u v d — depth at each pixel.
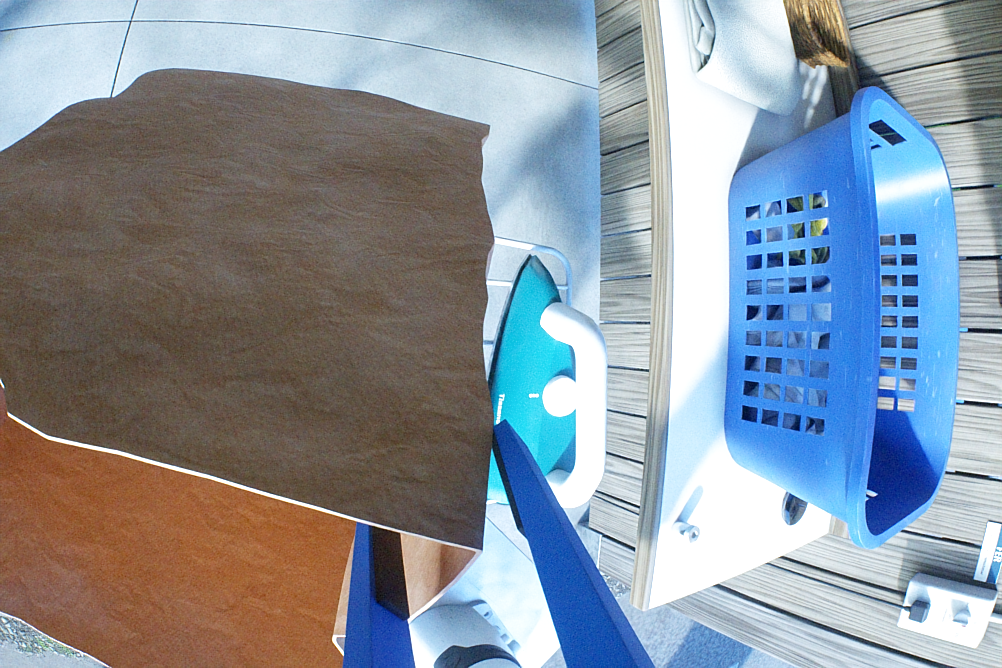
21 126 1.005
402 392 0.133
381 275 0.180
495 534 0.821
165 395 0.112
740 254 0.761
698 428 0.767
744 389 0.800
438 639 0.719
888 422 0.796
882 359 0.910
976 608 0.606
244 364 0.128
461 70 1.560
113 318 0.121
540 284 0.630
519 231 1.657
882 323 0.912
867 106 0.532
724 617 1.212
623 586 1.894
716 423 0.785
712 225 0.771
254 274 0.159
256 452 0.107
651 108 0.748
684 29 0.753
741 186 0.758
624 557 1.569
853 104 0.538
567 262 0.700
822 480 0.603
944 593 0.678
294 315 0.148
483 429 0.132
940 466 0.696
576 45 1.739
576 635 0.078
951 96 0.717
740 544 0.831
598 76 1.705
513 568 0.837
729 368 0.782
